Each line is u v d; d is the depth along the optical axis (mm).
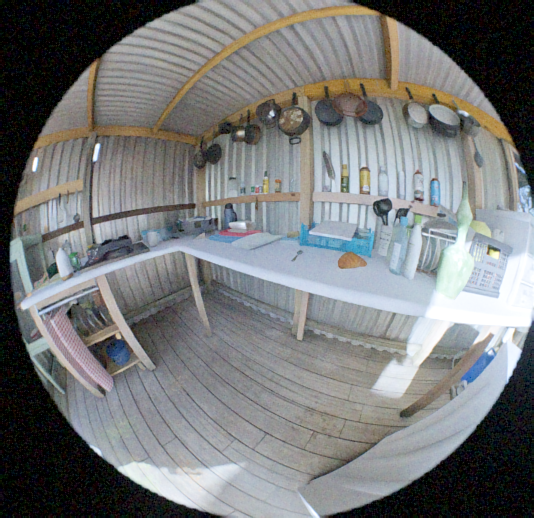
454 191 393
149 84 282
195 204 1592
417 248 349
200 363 889
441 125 219
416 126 374
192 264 976
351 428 387
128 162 787
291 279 446
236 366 918
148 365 664
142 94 339
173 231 1455
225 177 1363
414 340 725
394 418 329
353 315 1007
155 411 380
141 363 654
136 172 910
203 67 320
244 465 206
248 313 1571
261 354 1050
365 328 968
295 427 466
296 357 1017
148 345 902
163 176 1189
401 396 460
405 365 695
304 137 772
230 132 1095
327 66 372
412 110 302
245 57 326
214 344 1108
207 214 1674
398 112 426
